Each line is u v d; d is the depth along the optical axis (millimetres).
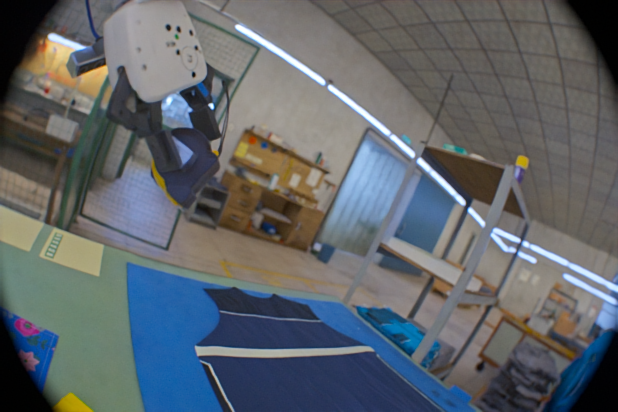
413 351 958
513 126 4688
